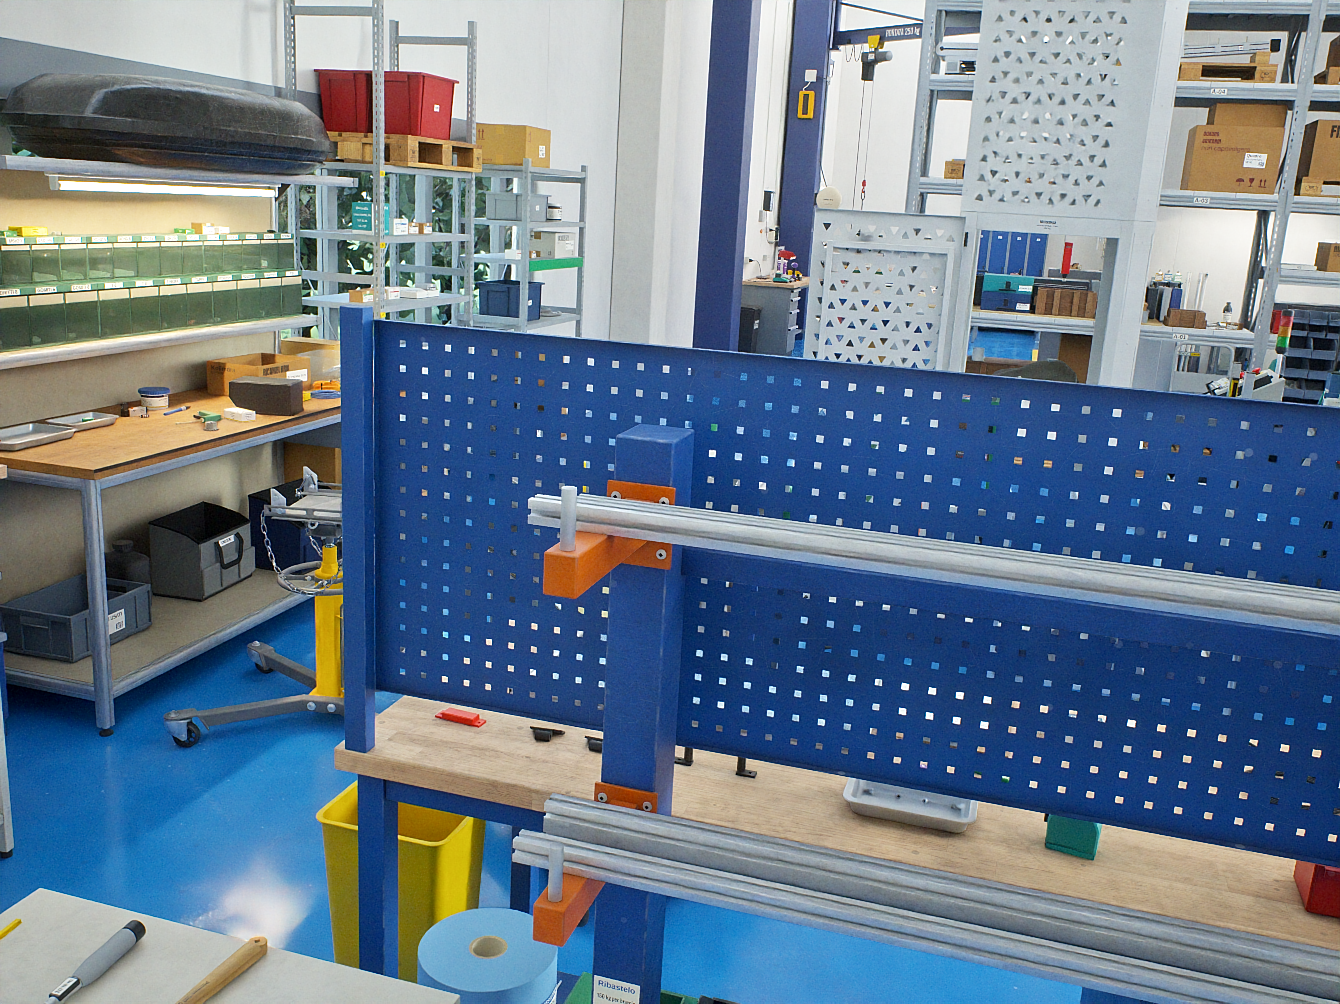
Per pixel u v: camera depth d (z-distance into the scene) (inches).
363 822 78.57
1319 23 343.99
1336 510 58.42
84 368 178.60
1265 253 374.39
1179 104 388.65
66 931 67.03
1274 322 367.84
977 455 62.84
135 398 189.65
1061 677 64.10
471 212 256.79
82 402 179.04
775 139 625.08
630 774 65.00
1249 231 462.71
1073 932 53.23
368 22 248.74
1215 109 360.65
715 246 453.33
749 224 592.79
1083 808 65.31
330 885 102.18
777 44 603.28
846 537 51.86
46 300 162.21
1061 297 382.04
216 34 204.77
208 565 186.13
